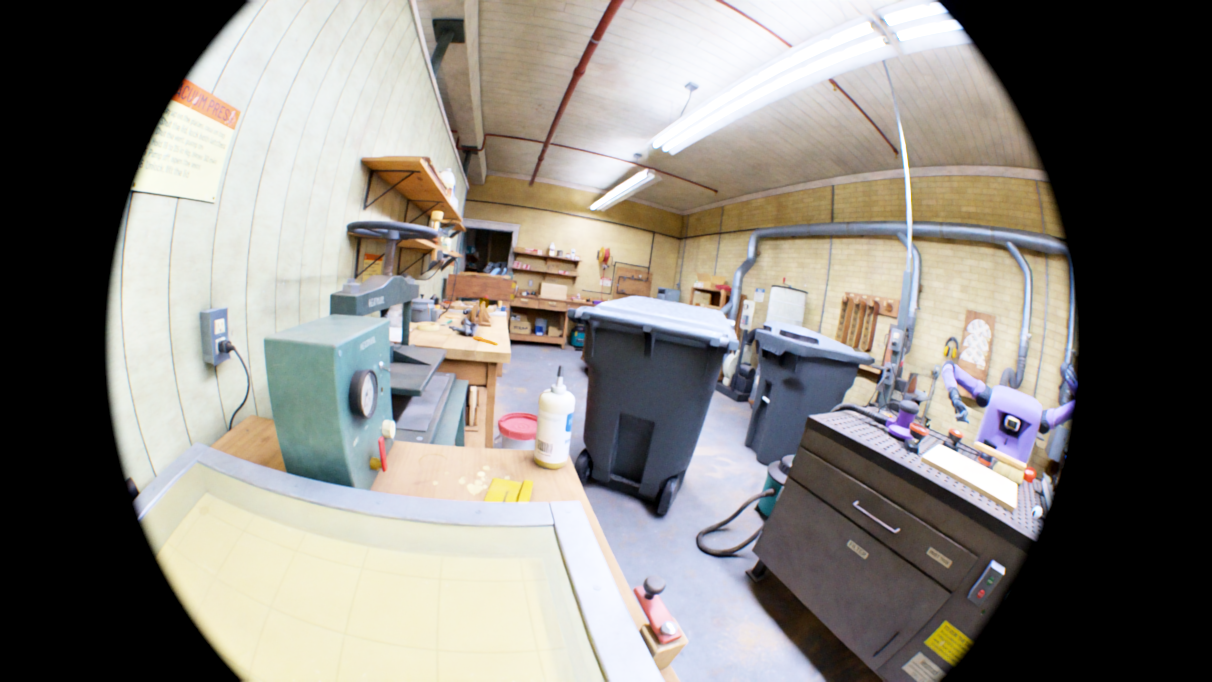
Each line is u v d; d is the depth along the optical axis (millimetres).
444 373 1136
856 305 2734
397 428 673
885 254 2405
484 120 3267
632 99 2585
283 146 429
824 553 801
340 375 321
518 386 3500
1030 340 730
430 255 2513
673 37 1546
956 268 1557
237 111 212
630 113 2884
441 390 961
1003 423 591
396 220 1503
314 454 314
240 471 232
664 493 1574
